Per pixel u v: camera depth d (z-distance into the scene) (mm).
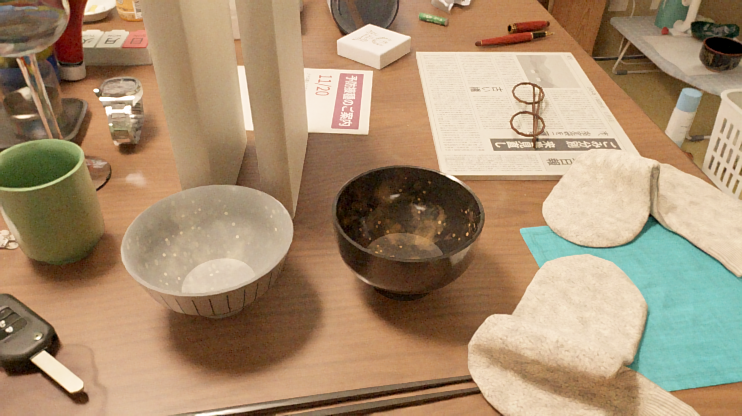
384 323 438
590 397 386
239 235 467
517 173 576
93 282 463
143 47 732
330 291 461
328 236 510
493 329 390
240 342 421
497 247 504
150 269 427
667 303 459
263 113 452
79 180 443
